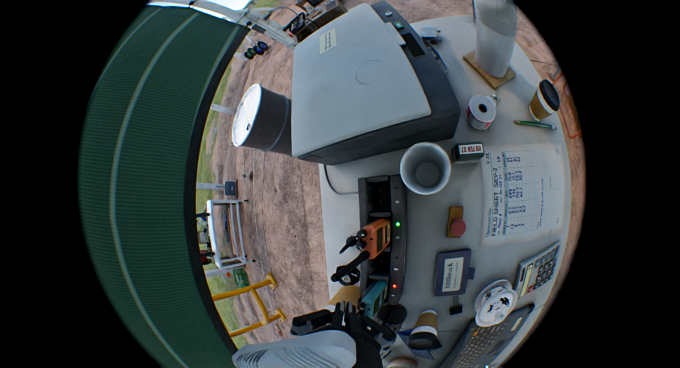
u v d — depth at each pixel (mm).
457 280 209
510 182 171
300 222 1571
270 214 1923
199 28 194
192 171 250
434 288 239
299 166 1620
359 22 231
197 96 254
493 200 196
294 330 119
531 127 121
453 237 232
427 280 263
